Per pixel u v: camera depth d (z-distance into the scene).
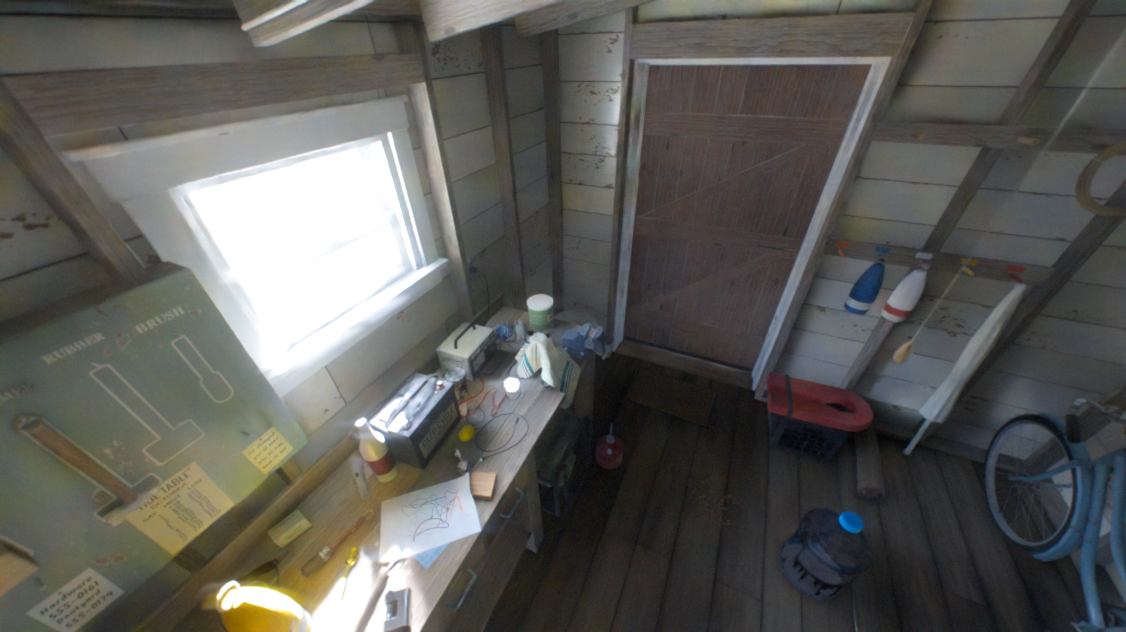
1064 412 2.034
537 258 2.664
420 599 1.042
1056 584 1.783
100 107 0.698
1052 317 1.834
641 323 3.122
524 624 1.713
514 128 2.043
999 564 1.856
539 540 1.943
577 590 1.813
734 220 2.373
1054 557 1.641
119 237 0.760
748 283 2.558
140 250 0.855
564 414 2.042
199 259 0.947
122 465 0.838
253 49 0.953
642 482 2.244
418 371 1.647
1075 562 1.842
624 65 1.924
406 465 1.376
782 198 2.196
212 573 1.063
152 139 0.815
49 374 0.712
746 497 2.156
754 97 1.992
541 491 2.107
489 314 2.061
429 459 1.376
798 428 2.254
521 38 1.735
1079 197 1.445
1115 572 1.754
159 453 0.893
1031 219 1.675
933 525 2.009
